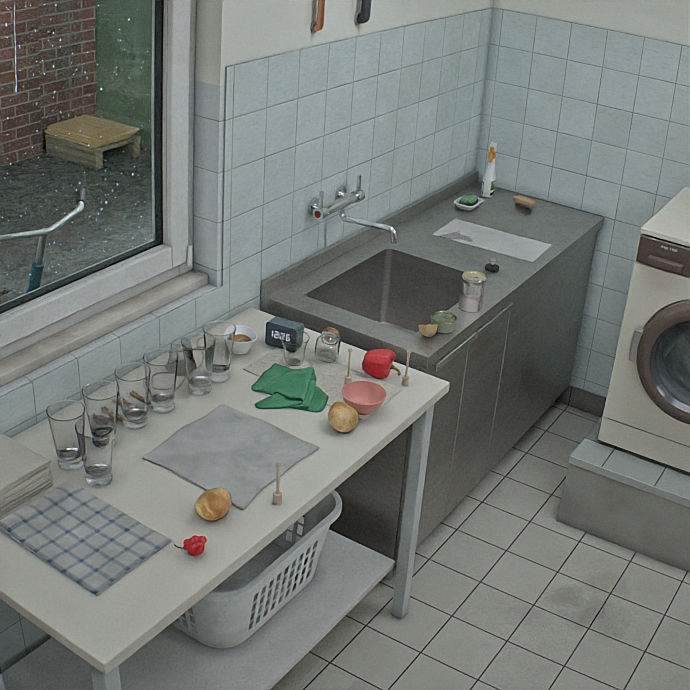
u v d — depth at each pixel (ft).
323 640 9.427
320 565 9.448
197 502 6.690
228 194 9.009
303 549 8.655
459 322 9.693
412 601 10.052
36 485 6.730
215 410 8.001
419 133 11.902
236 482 7.139
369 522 10.094
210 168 8.859
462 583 10.363
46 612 5.708
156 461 7.278
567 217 12.645
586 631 9.744
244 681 7.955
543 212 12.746
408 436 9.439
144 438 7.568
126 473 7.128
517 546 10.997
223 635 8.154
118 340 8.232
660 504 10.612
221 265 9.251
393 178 11.652
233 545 6.502
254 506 6.916
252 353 8.954
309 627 8.639
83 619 5.697
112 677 5.649
